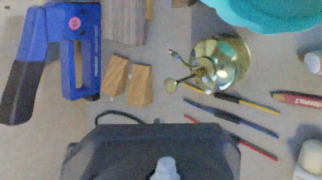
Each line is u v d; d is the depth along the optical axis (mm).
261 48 386
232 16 286
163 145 172
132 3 436
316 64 311
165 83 282
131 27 445
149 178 106
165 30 454
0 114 407
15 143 515
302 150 350
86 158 169
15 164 526
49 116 556
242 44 388
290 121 381
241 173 424
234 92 413
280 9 364
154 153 122
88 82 515
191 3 386
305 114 370
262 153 397
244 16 308
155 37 465
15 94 399
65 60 466
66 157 169
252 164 414
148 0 446
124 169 113
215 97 417
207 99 435
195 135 187
